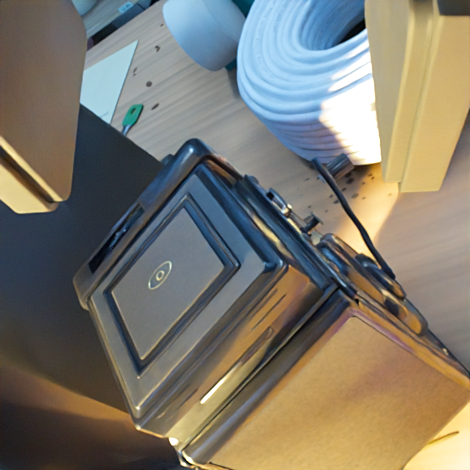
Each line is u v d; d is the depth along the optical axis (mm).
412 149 72
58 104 88
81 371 304
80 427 320
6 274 296
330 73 355
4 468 352
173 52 608
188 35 476
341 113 342
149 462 364
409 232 343
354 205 377
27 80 78
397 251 343
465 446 270
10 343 277
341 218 379
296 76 373
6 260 301
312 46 408
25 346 283
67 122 91
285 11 413
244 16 533
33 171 80
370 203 370
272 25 411
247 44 420
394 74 66
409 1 52
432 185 82
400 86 62
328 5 414
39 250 324
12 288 295
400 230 348
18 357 276
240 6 525
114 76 667
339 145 365
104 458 353
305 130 364
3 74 71
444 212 334
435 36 52
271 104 375
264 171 443
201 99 536
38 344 290
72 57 94
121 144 447
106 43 728
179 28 476
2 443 326
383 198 365
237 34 489
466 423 275
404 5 55
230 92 513
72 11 94
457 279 312
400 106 66
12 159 76
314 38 412
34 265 315
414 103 65
